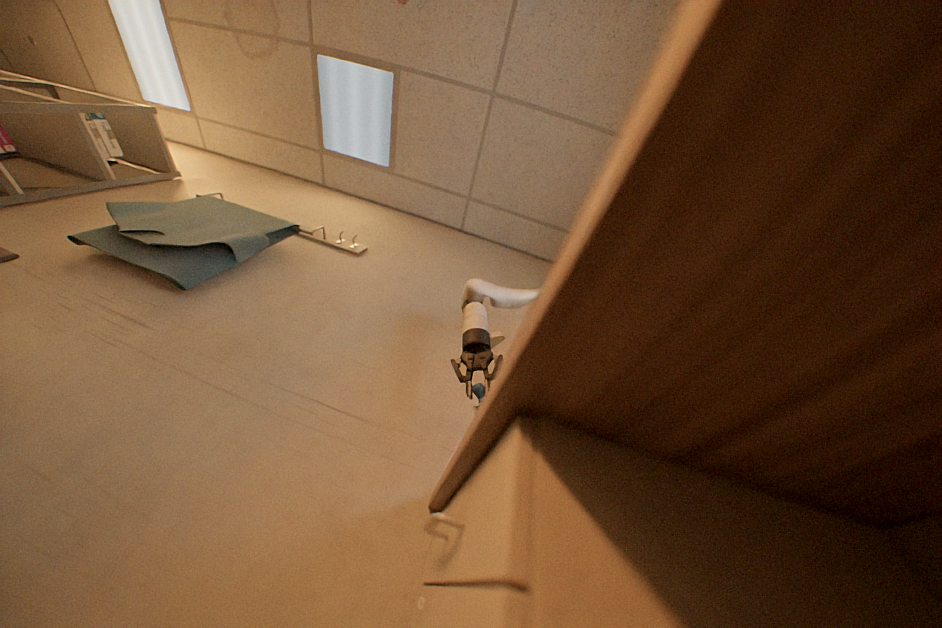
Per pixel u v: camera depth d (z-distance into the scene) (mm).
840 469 174
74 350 552
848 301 107
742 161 90
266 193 1558
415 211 1860
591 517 165
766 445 177
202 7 1345
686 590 142
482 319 641
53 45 1644
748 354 137
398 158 1660
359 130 1605
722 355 142
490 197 1675
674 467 212
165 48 1523
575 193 1538
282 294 896
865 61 64
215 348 667
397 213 1844
